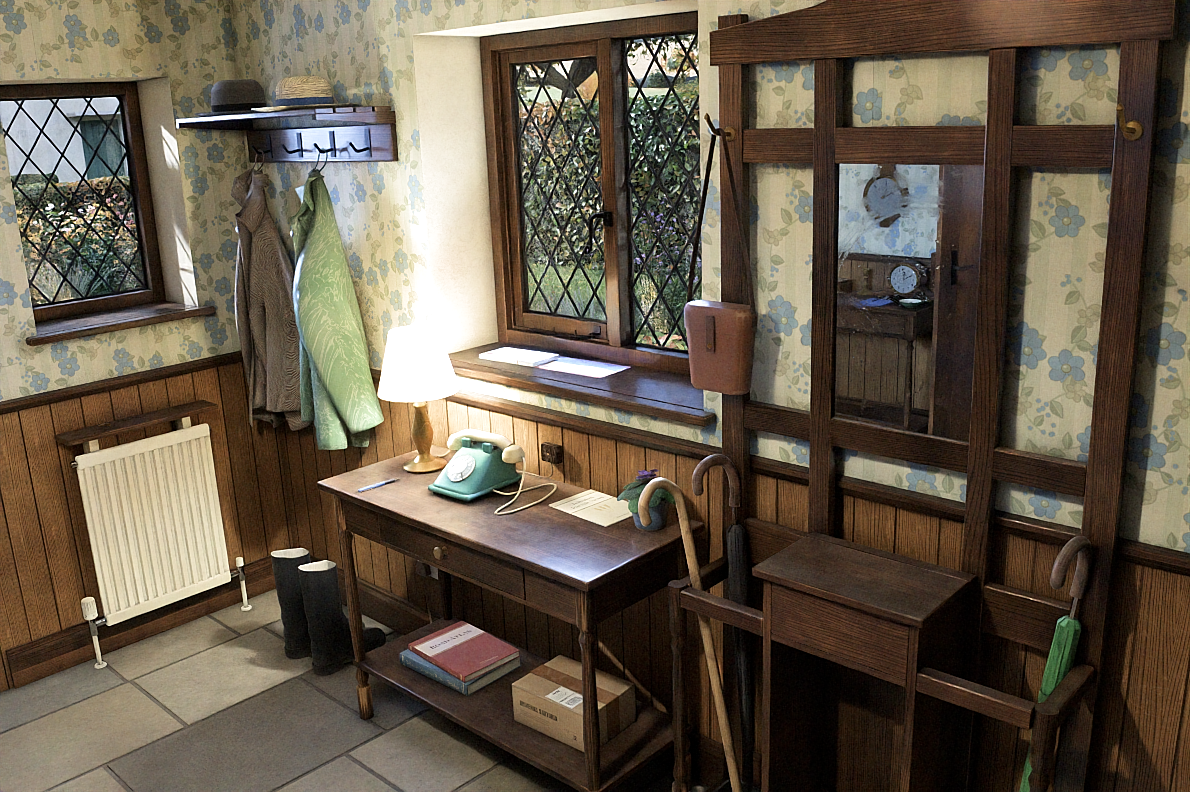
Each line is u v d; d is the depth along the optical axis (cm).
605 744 258.0
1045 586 196.7
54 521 331.9
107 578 338.6
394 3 289.5
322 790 273.8
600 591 230.3
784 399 229.0
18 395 317.9
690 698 269.7
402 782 276.3
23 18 301.8
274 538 394.5
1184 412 172.8
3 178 305.1
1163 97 164.4
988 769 213.7
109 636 349.7
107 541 337.1
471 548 251.2
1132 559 182.6
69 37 312.4
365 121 292.3
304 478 383.1
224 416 371.4
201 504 360.0
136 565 345.5
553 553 235.6
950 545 208.8
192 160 348.0
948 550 209.4
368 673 299.2
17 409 317.0
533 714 264.1
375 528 279.6
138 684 330.0
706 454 245.1
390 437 338.1
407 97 294.5
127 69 327.1
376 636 347.3
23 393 318.9
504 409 292.6
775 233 221.1
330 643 330.6
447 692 284.4
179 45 338.3
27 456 322.5
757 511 241.0
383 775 279.6
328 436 329.0
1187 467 174.3
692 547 225.6
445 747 291.4
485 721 269.9
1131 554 182.1
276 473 390.9
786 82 211.2
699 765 270.7
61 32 310.5
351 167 320.4
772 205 220.0
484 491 271.1
